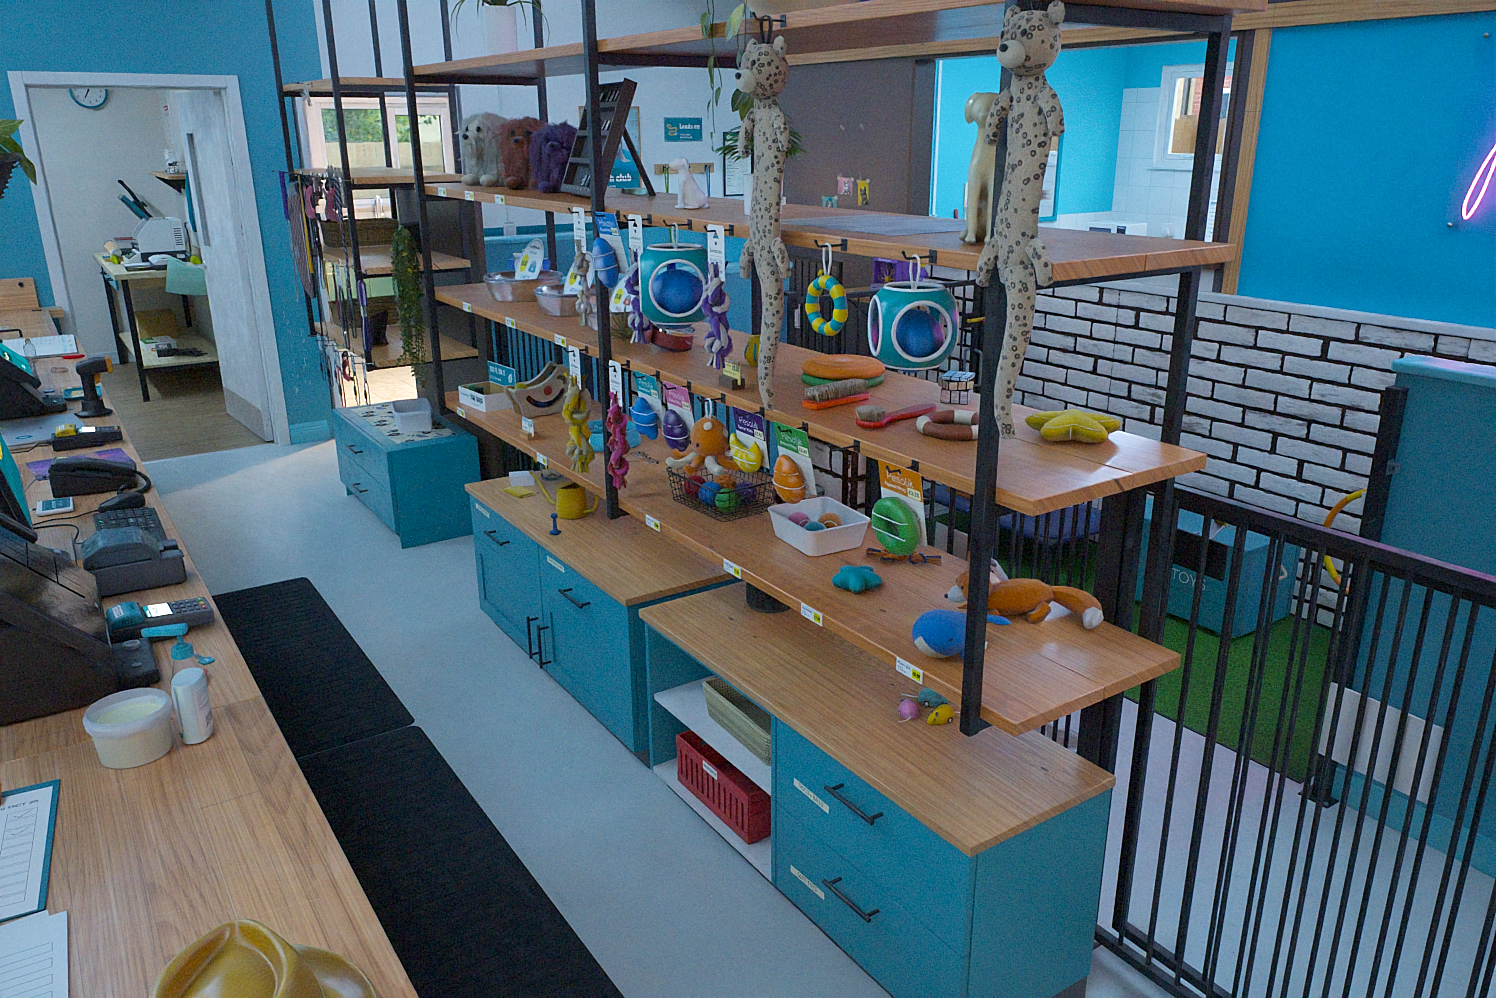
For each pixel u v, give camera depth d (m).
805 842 2.533
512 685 3.820
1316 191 3.981
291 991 1.064
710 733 2.893
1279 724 2.117
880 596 2.310
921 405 2.207
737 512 2.757
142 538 2.247
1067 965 2.346
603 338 2.778
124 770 1.621
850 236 1.961
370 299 5.625
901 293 1.729
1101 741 2.413
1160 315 4.581
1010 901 2.159
